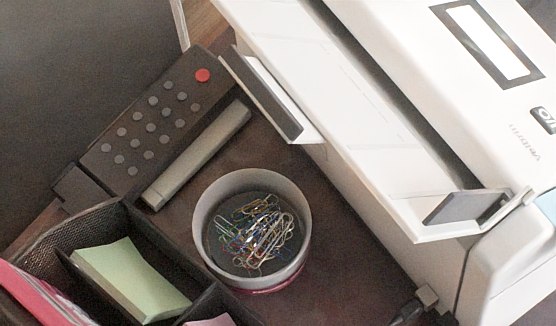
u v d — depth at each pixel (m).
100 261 1.074
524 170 0.945
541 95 1.023
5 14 1.175
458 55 1.003
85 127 1.406
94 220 1.080
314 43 0.962
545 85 1.036
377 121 0.935
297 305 1.120
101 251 1.091
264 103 0.842
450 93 0.964
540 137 0.983
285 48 0.918
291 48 0.925
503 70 1.018
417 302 1.069
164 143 1.138
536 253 0.938
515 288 0.989
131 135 1.143
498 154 0.943
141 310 1.044
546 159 0.968
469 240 0.935
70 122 1.388
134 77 1.332
